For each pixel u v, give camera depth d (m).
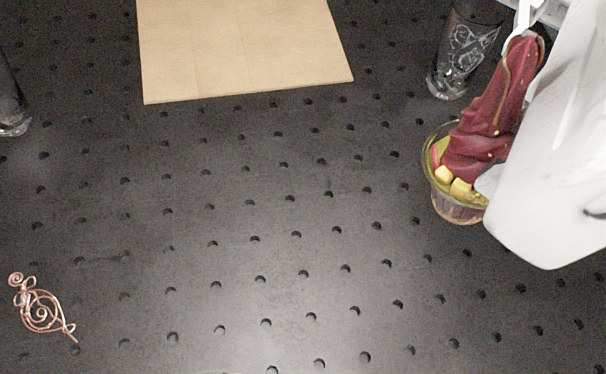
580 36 0.278
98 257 0.611
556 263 0.226
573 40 0.284
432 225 0.662
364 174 0.696
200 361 0.558
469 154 0.317
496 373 0.572
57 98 0.729
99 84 0.747
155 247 0.623
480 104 0.308
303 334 0.580
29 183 0.656
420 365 0.571
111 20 0.815
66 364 0.548
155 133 0.709
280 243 0.636
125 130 0.708
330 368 0.563
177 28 0.809
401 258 0.636
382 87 0.779
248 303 0.594
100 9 0.826
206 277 0.607
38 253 0.609
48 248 0.613
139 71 0.764
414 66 0.806
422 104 0.766
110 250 0.617
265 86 0.759
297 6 0.853
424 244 0.648
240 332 0.577
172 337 0.581
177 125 0.718
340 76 0.779
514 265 0.641
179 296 0.593
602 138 0.191
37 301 0.576
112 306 0.583
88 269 0.603
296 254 0.630
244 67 0.776
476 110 0.311
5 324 0.565
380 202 0.675
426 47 0.829
